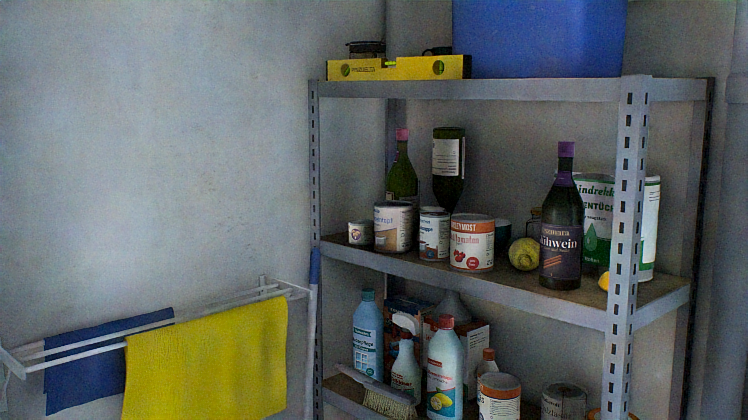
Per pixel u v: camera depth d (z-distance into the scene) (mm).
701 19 1380
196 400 1480
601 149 1570
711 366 1359
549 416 1589
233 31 1657
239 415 1554
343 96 1684
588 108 1581
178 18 1551
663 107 1456
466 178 1866
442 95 1456
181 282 1641
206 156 1647
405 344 1761
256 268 1793
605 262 1437
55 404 1383
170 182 1588
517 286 1392
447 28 1851
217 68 1638
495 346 1863
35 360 1420
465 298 1920
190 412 1465
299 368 1943
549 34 1302
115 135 1482
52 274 1423
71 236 1441
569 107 1616
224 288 1730
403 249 1678
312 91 1764
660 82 1196
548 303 1327
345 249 1749
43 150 1380
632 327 1234
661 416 1543
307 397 1842
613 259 1215
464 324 1809
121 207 1511
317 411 1917
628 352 1234
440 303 1848
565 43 1282
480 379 1663
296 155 1841
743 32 1243
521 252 1479
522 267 1488
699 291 1448
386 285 2148
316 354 1888
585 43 1286
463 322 1806
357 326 1891
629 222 1185
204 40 1605
